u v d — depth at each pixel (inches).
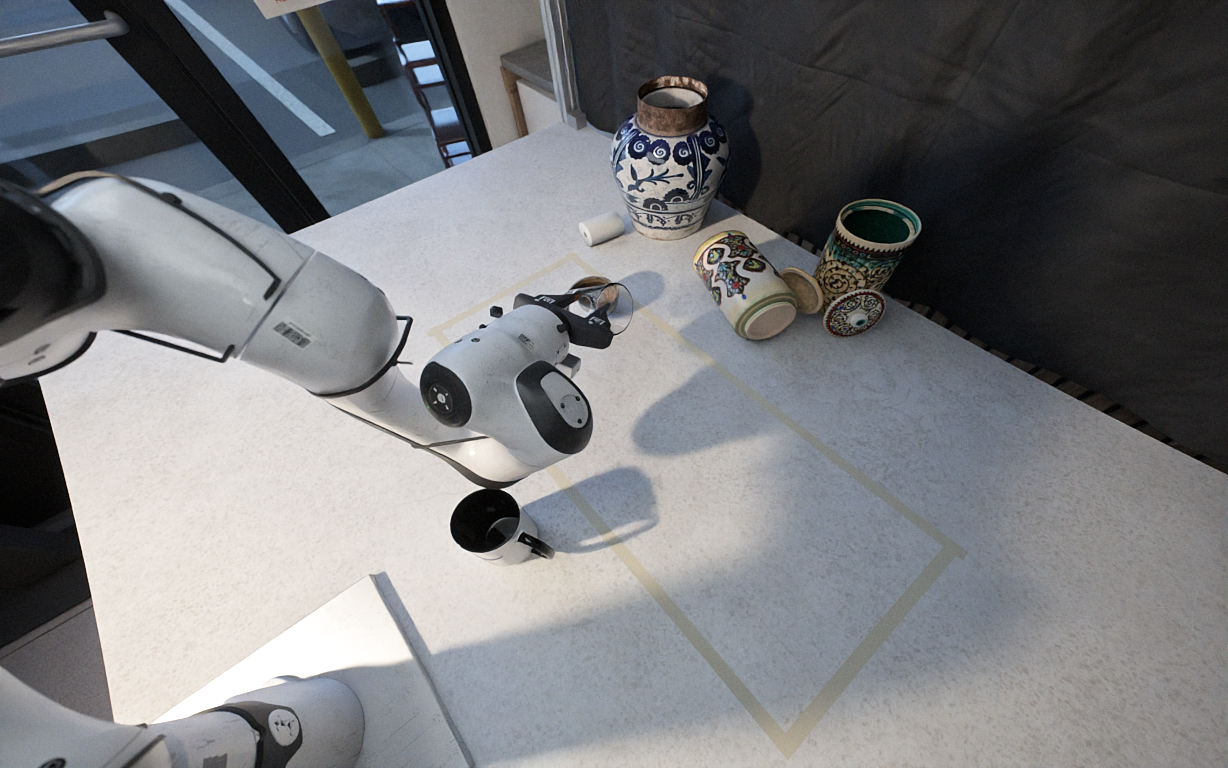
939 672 21.97
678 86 33.59
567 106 49.38
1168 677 21.79
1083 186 23.90
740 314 30.33
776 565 24.84
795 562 24.88
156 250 11.33
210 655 23.71
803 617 23.41
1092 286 25.94
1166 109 20.72
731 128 37.71
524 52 60.22
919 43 25.13
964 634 22.78
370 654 22.81
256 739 16.82
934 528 25.56
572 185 44.85
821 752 20.53
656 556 25.36
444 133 86.10
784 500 26.79
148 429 31.31
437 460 29.13
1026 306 28.91
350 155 114.32
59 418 32.09
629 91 43.50
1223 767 20.21
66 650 56.14
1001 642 22.57
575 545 25.87
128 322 11.88
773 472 27.77
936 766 20.22
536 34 61.62
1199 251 22.67
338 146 116.78
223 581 25.64
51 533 60.29
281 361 13.43
